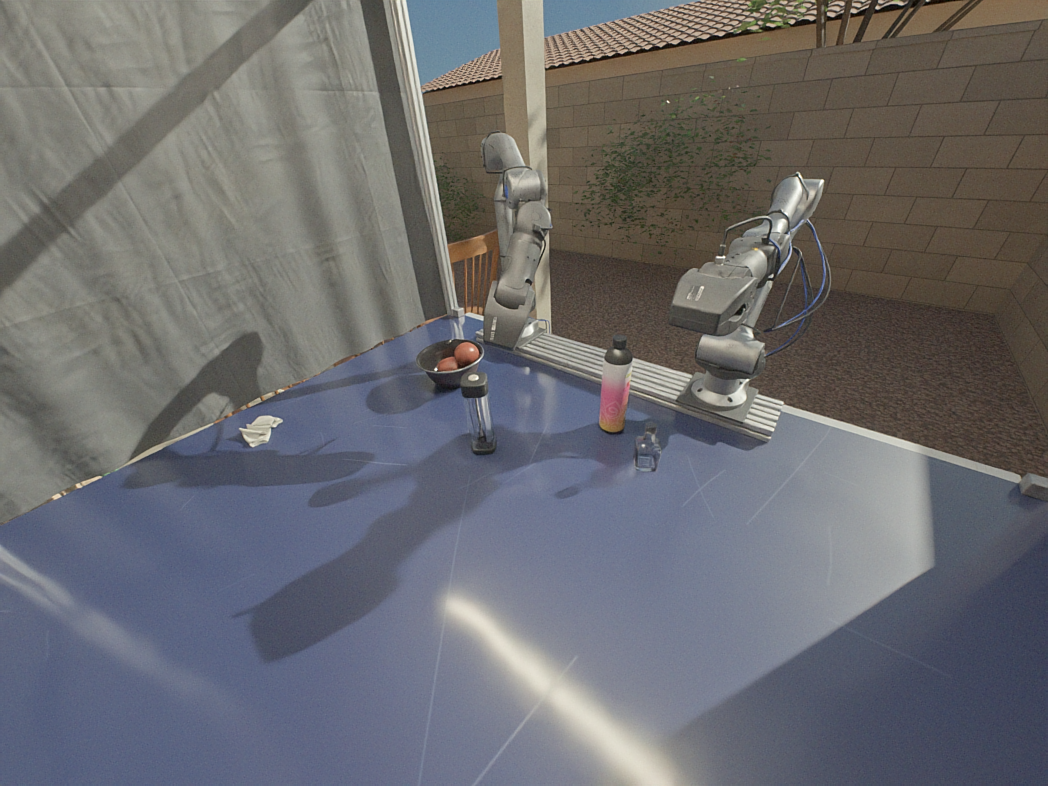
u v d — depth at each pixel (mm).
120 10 595
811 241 3430
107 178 639
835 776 347
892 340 2675
